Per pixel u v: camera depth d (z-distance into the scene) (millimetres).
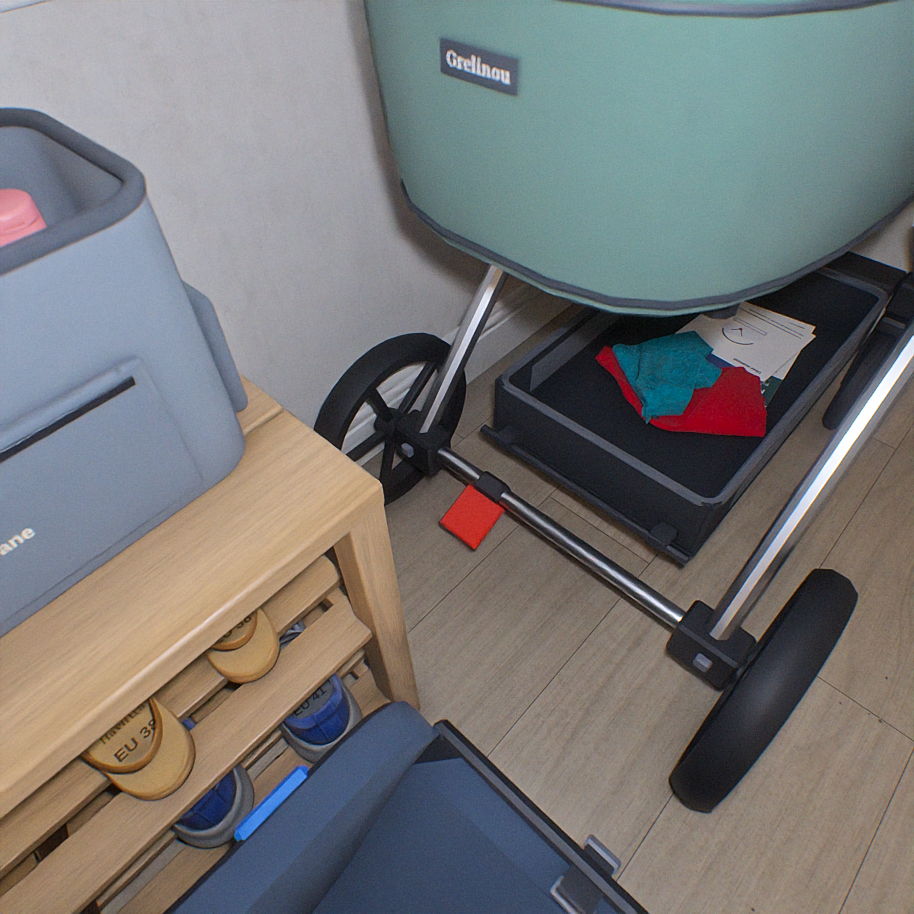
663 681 811
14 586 358
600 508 760
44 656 374
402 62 348
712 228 318
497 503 811
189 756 513
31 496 338
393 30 340
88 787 513
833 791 725
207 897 394
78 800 507
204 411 409
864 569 906
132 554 418
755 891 667
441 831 480
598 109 286
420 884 488
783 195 311
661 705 792
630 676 816
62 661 372
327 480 454
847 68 268
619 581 724
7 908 462
